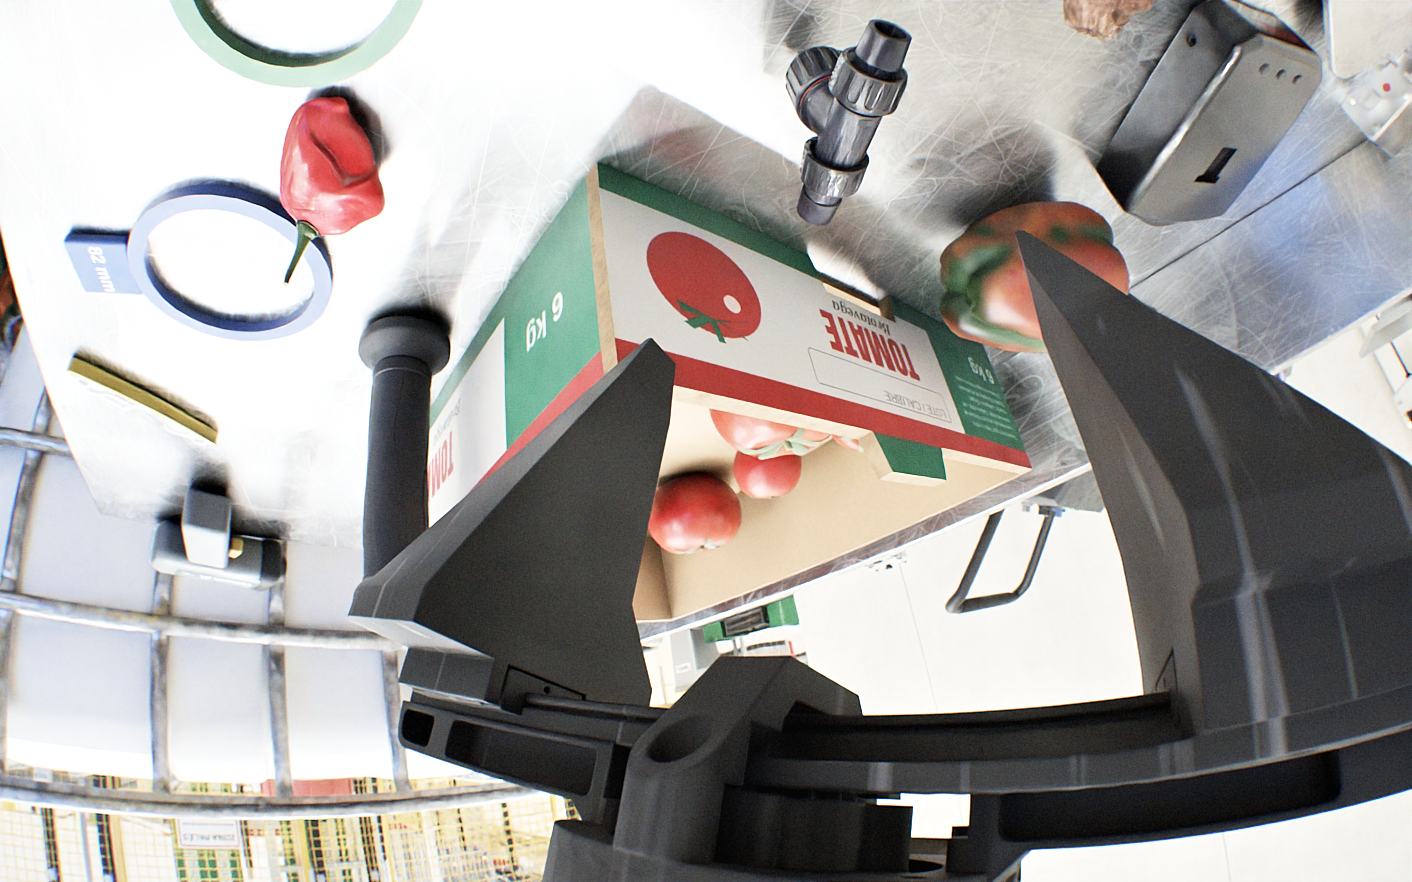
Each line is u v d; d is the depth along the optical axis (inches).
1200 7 6.70
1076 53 7.81
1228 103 7.25
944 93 8.44
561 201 9.20
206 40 4.84
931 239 11.72
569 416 4.74
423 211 8.65
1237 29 6.29
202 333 9.42
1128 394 2.17
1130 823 1.97
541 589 4.19
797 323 10.09
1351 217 10.01
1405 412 43.60
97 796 15.01
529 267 9.95
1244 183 9.13
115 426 10.98
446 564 3.58
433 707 4.24
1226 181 9.05
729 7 6.74
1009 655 95.11
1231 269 12.52
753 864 2.14
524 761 3.78
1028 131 9.32
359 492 17.10
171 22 4.57
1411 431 45.23
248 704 23.29
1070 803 2.17
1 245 25.15
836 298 11.46
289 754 23.01
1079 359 2.80
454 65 6.62
